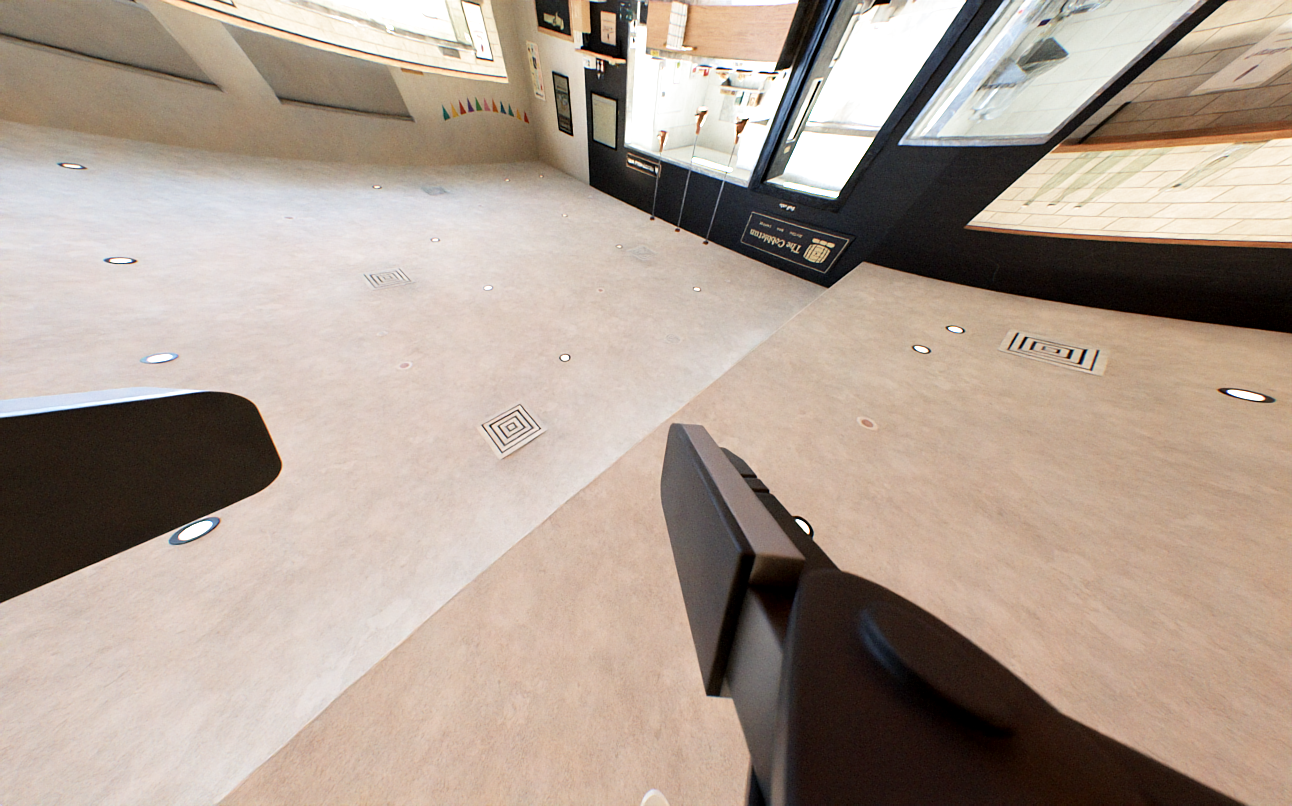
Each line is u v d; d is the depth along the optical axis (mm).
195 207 3985
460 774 1031
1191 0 4666
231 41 4771
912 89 3115
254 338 2745
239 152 5134
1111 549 1674
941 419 2140
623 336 3198
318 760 1059
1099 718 1292
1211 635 1507
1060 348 2688
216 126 4968
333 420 2264
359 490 1942
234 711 1414
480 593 1289
